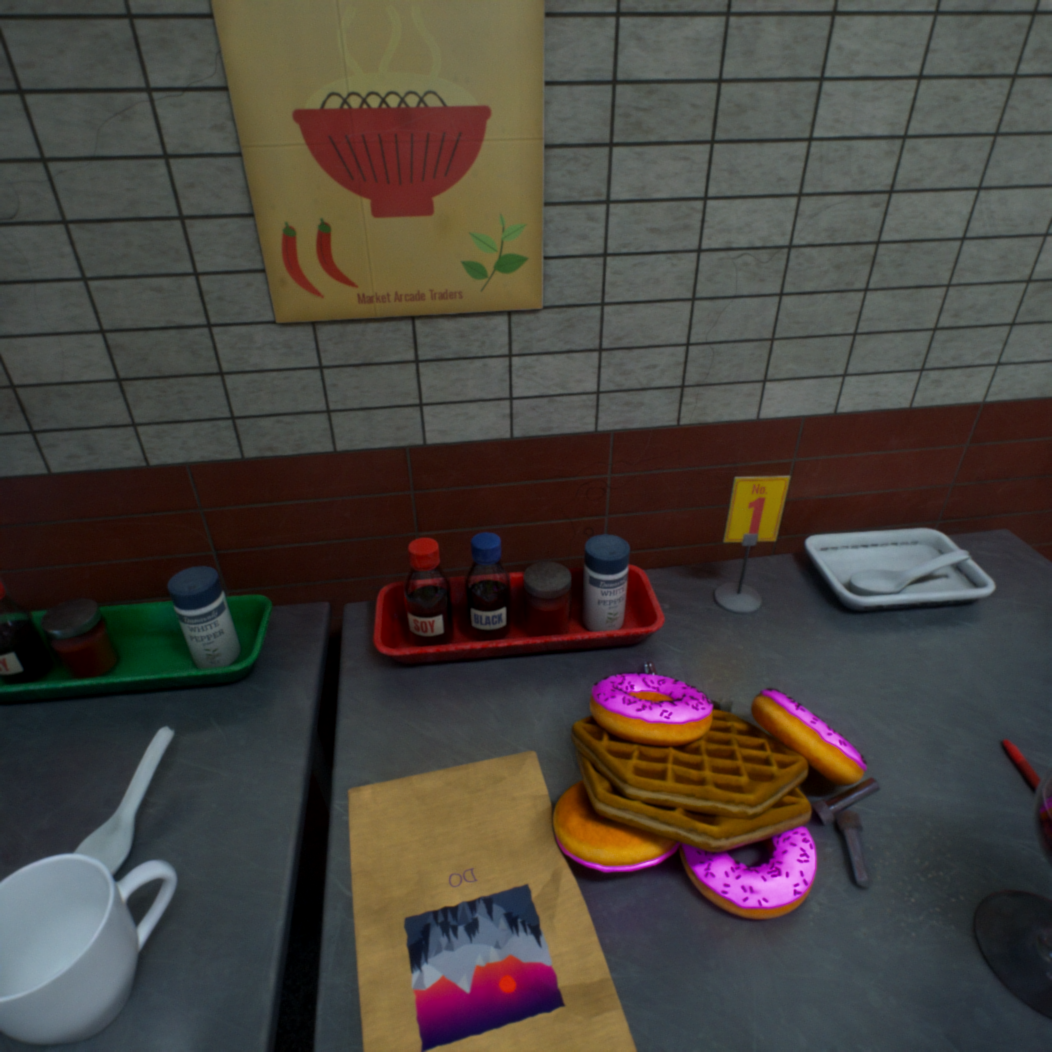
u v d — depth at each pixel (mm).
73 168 610
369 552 871
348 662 766
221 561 846
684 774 532
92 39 565
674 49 629
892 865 569
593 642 760
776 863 537
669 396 816
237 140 617
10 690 685
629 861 518
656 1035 471
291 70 592
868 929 527
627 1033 471
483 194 666
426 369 755
